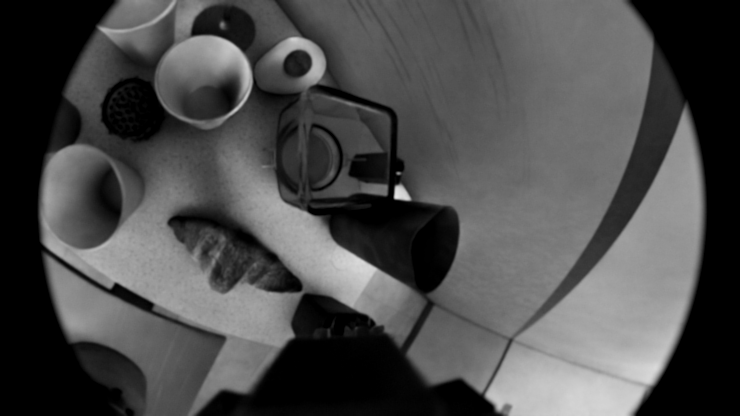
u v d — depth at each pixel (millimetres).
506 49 123
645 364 302
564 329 569
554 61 104
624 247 169
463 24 126
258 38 178
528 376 1263
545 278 379
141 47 73
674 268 104
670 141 61
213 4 125
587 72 91
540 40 99
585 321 406
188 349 189
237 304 221
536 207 248
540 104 143
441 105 217
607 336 377
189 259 176
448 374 1698
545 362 1252
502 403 1222
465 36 135
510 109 168
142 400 100
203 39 93
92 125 78
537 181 215
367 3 147
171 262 161
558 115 138
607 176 138
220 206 196
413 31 156
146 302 247
